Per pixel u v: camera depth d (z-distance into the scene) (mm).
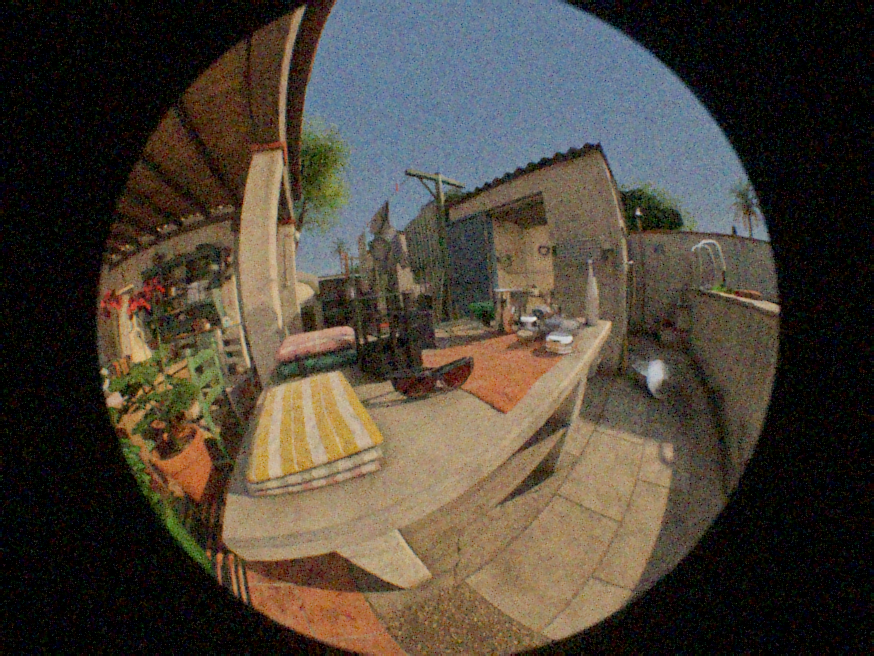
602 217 1297
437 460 174
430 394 314
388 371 373
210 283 1558
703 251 994
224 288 1895
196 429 158
